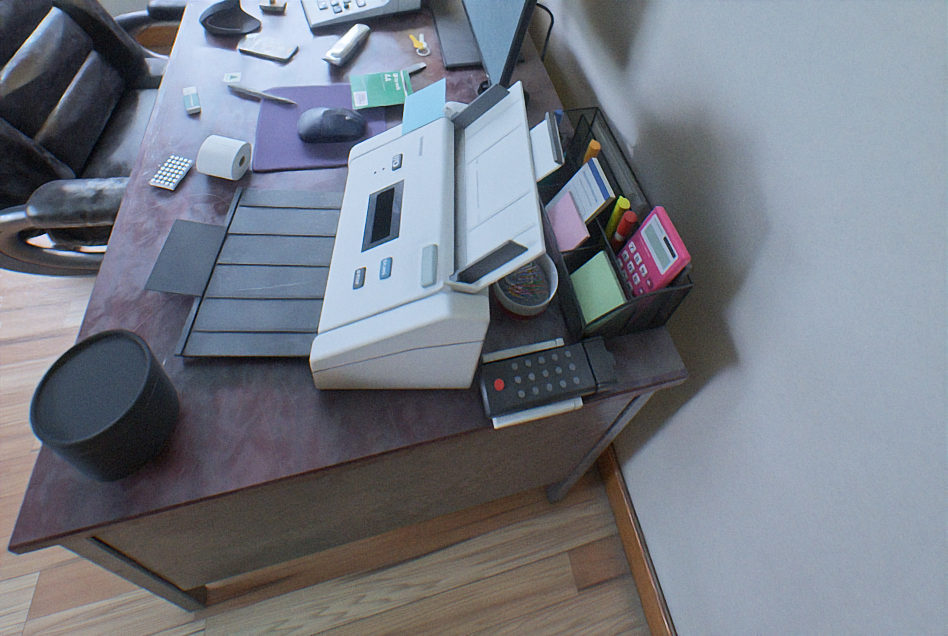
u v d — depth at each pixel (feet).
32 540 1.680
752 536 2.485
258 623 3.180
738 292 2.504
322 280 2.377
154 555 2.268
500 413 2.024
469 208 2.105
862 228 1.878
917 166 1.687
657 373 2.293
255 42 3.609
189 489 1.820
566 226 2.622
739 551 2.577
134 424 1.697
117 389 1.699
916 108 1.682
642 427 3.423
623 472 3.703
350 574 3.388
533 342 2.333
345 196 2.443
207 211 2.632
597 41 3.789
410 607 3.306
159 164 2.808
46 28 3.618
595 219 2.571
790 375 2.223
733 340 2.552
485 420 2.082
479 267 1.792
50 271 3.308
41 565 3.257
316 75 3.471
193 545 2.313
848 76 1.905
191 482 1.835
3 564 3.242
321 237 2.537
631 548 3.531
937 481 1.669
